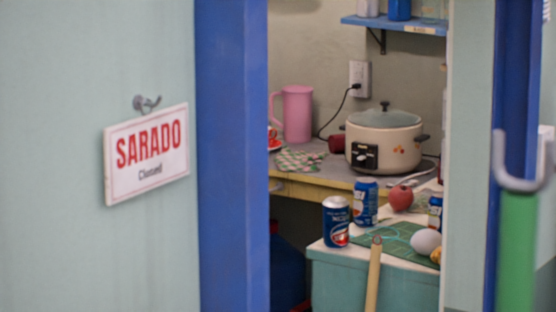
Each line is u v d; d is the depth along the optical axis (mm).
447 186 2805
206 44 1799
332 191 4334
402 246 3188
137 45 1709
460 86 2733
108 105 1677
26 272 1590
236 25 1765
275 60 4857
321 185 4352
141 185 1728
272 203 5015
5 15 1495
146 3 1711
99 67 1651
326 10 4688
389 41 4577
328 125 4796
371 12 4446
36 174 1581
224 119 1812
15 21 1511
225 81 1796
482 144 2736
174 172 1786
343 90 4727
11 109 1528
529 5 2663
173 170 1783
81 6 1605
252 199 1835
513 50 2706
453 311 2867
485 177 2750
